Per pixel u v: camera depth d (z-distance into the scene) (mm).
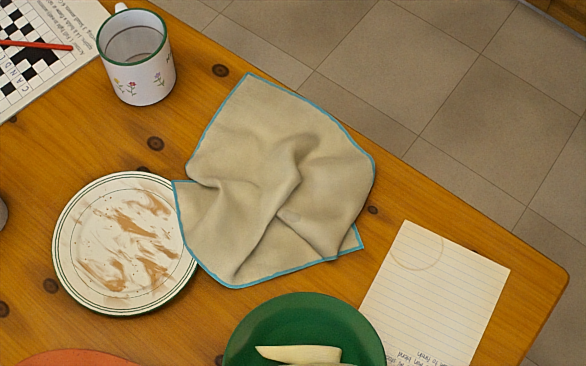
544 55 1800
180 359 728
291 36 1826
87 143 839
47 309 751
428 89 1754
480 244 780
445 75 1772
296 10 1863
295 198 794
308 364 690
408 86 1758
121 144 838
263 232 758
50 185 816
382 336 736
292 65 1787
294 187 780
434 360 724
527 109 1728
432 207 799
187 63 886
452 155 1674
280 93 864
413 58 1794
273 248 776
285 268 766
